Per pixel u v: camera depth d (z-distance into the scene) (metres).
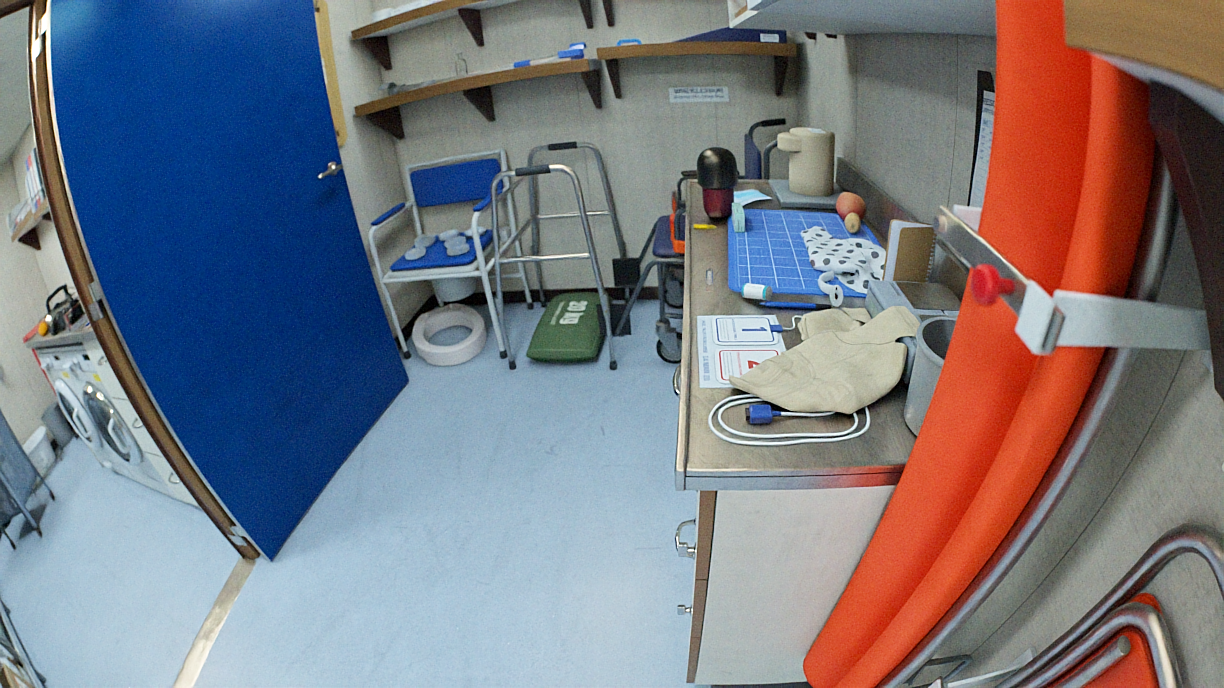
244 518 1.238
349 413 1.774
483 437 1.821
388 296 2.149
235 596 1.203
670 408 1.861
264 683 0.960
